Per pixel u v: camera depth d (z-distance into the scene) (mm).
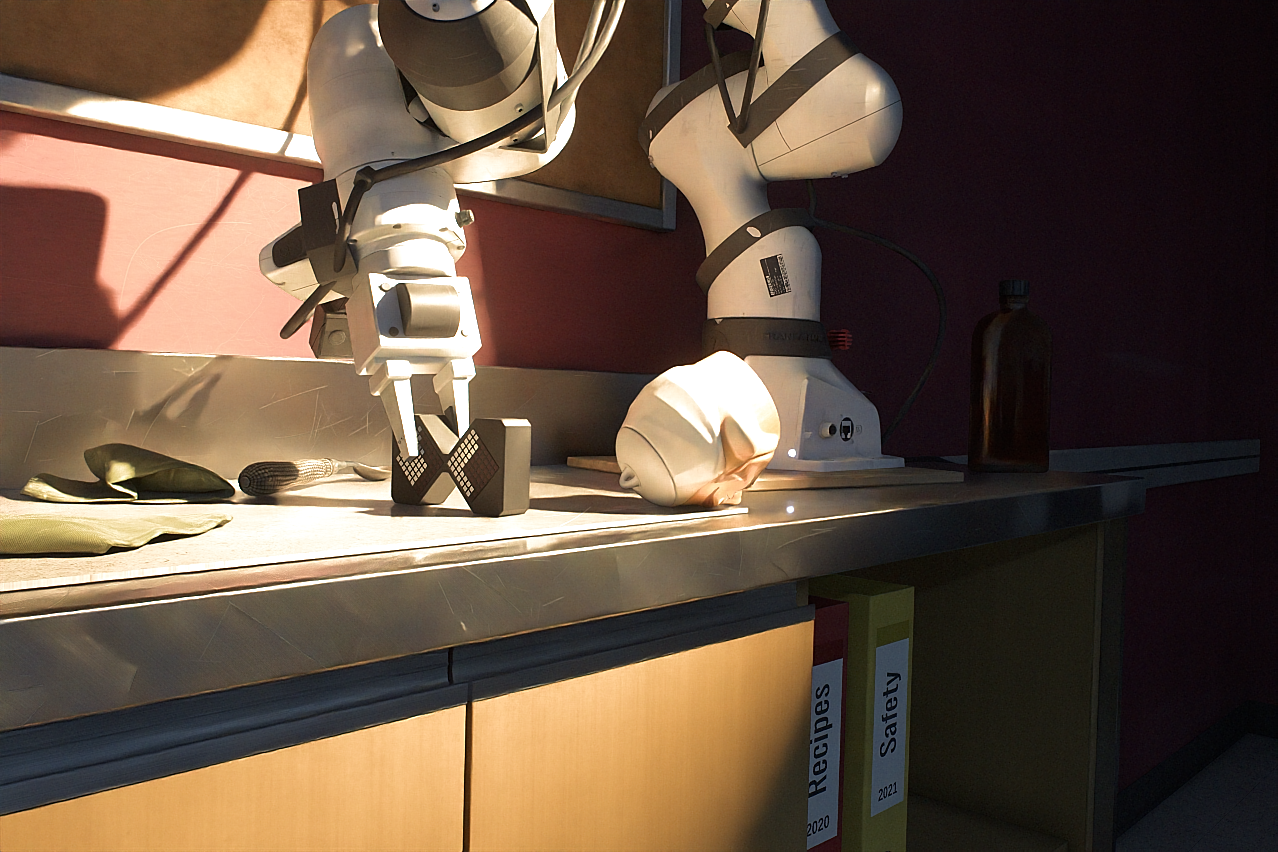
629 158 1182
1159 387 2539
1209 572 2887
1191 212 2676
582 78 674
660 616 644
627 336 1210
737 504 763
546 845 559
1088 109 2169
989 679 1258
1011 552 1240
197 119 823
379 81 694
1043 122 2011
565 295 1139
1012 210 1925
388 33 622
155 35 805
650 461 664
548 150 730
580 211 1120
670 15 1212
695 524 642
